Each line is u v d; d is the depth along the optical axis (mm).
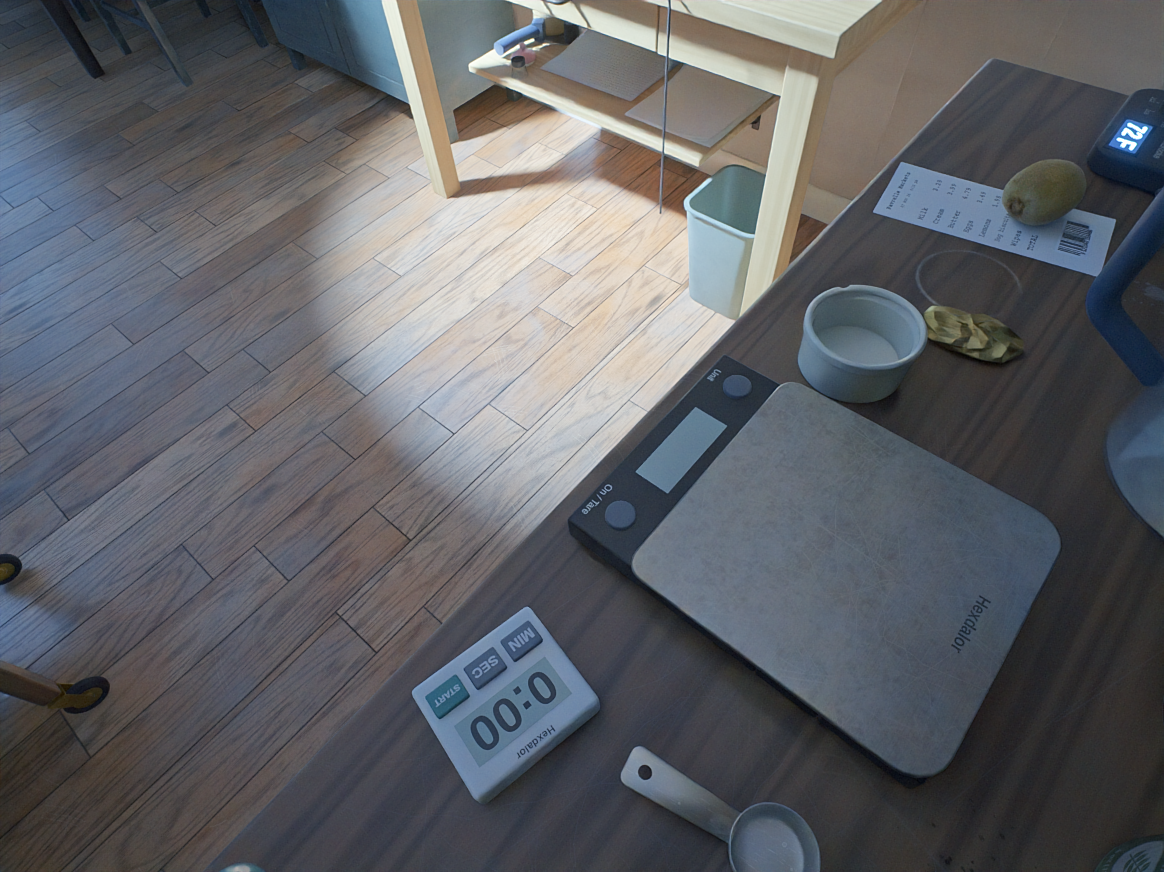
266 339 1769
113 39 2808
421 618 1314
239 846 331
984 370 465
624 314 1737
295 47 2417
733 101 1625
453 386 1638
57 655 1319
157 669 1290
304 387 1667
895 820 320
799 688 328
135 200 2155
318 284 1876
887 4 1034
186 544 1439
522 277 1839
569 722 335
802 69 1066
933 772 304
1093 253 521
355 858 325
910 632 339
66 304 1896
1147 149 554
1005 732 338
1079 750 332
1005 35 1340
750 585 358
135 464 1567
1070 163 515
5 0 3102
